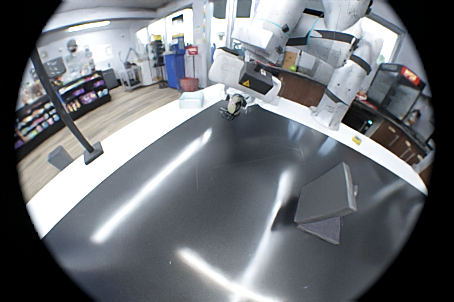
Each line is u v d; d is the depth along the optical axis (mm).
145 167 192
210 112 367
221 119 339
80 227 74
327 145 281
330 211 77
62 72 1348
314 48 174
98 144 205
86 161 161
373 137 766
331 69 827
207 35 1813
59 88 957
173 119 329
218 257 100
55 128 1077
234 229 130
